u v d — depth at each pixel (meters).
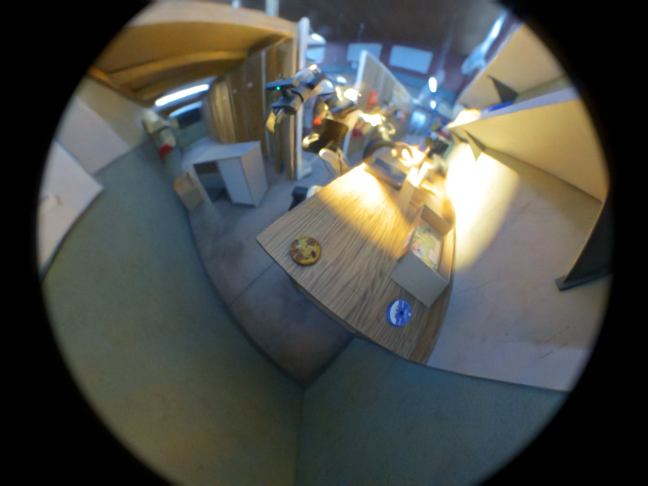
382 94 1.843
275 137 1.526
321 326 1.011
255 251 1.316
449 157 1.182
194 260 0.924
